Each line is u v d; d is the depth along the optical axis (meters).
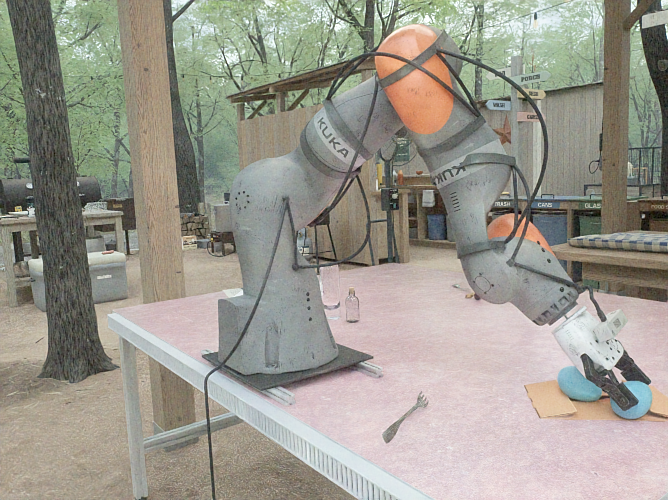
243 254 1.208
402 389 1.146
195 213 10.665
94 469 2.317
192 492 2.114
